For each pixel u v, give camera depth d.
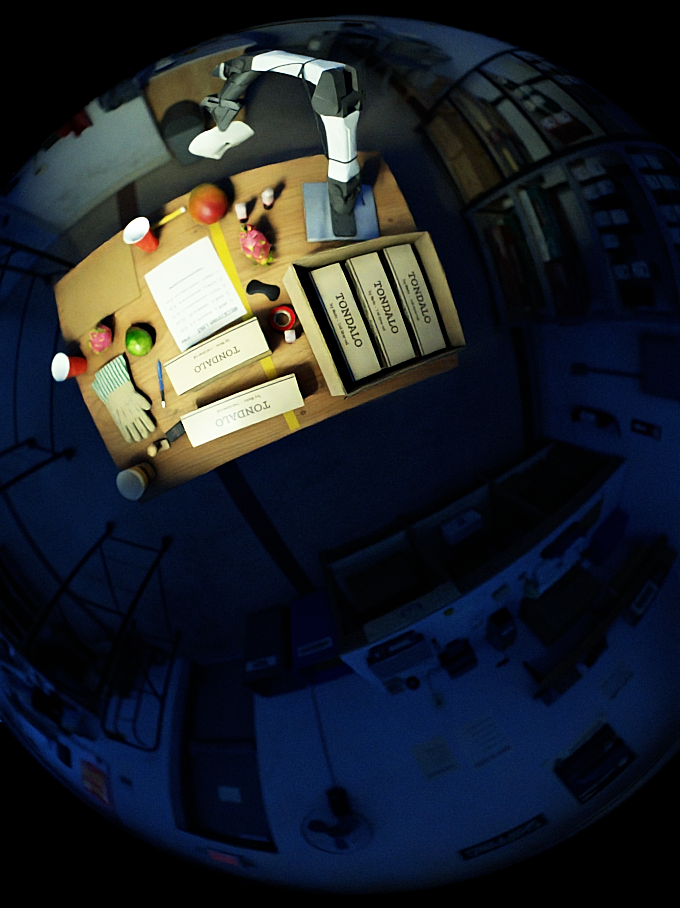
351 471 1.713
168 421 0.629
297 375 0.690
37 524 1.124
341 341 0.587
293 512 1.698
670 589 0.800
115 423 0.579
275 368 0.669
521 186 0.835
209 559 1.646
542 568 1.186
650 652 0.594
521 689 0.983
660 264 0.475
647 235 0.435
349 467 1.700
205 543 1.601
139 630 1.681
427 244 0.522
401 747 0.922
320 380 0.711
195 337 0.581
